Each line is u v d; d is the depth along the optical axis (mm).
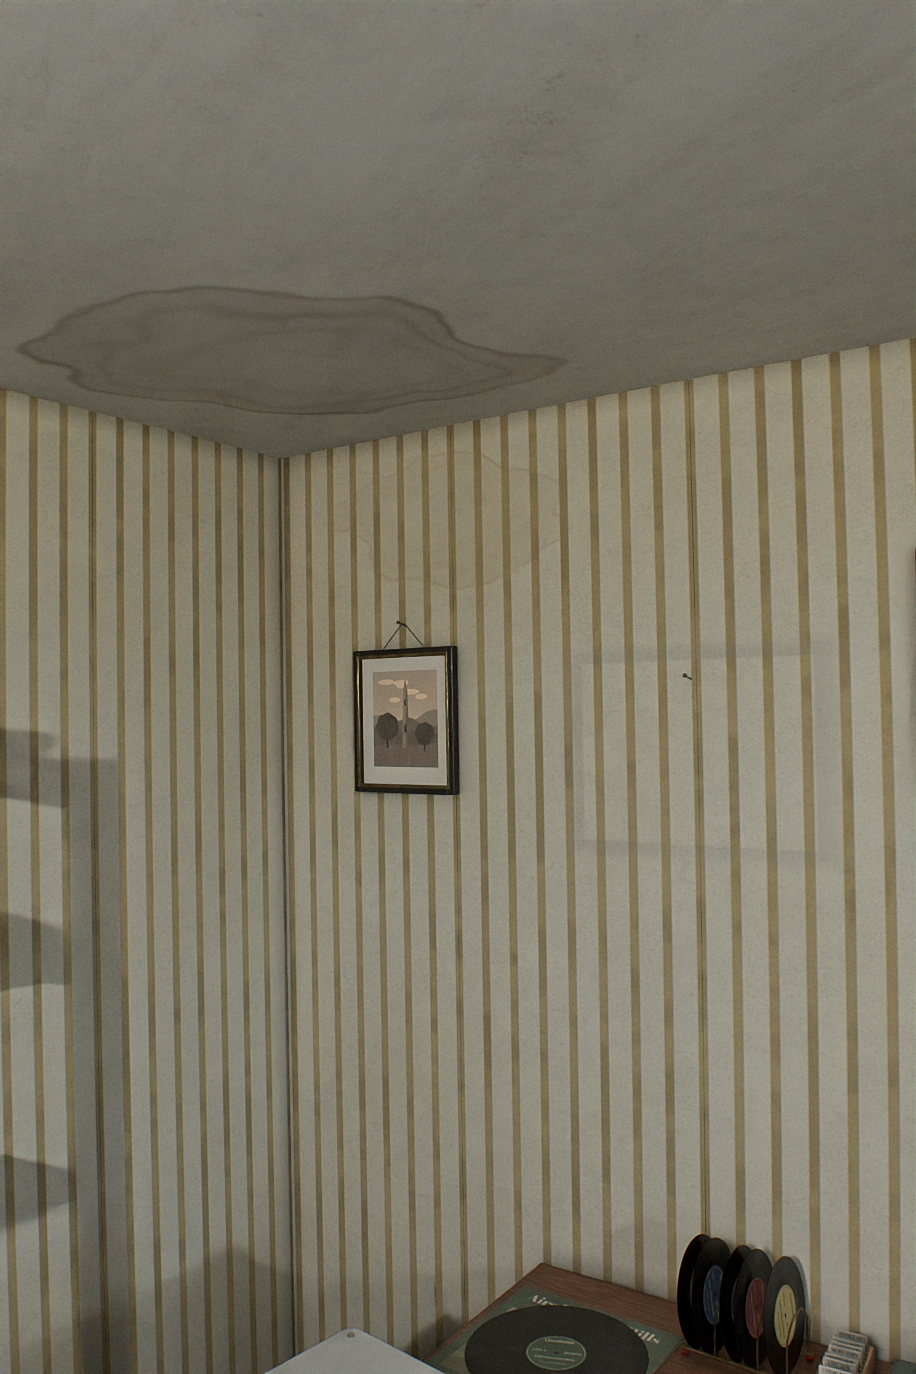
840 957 1810
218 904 2340
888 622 1776
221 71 994
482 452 2225
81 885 2058
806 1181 1834
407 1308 2301
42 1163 1965
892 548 1774
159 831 2216
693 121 1095
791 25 935
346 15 916
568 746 2105
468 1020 2224
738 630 1919
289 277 1481
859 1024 1791
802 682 1854
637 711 2025
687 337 1750
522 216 1309
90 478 2103
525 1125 2145
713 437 1949
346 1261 2396
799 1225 1839
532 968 2142
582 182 1224
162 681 2234
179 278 1475
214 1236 2295
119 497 2158
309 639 2480
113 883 2119
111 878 2115
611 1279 2035
